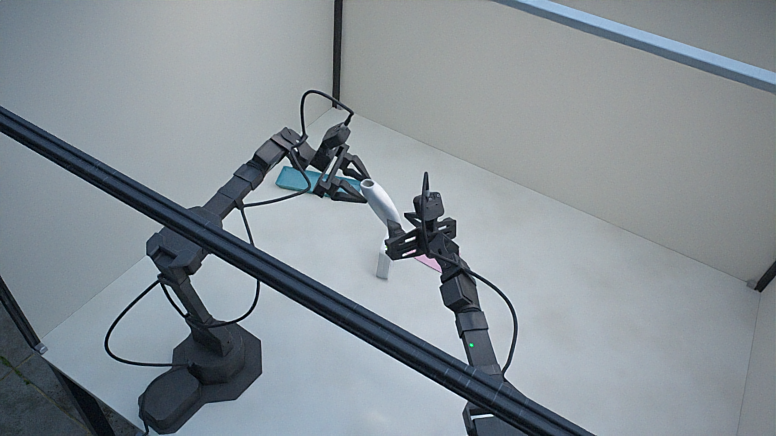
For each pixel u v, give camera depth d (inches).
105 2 45.19
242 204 44.43
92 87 47.46
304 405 51.81
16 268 48.57
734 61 34.44
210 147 63.93
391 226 44.88
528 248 67.48
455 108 73.64
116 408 50.24
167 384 49.87
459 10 65.42
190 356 50.68
